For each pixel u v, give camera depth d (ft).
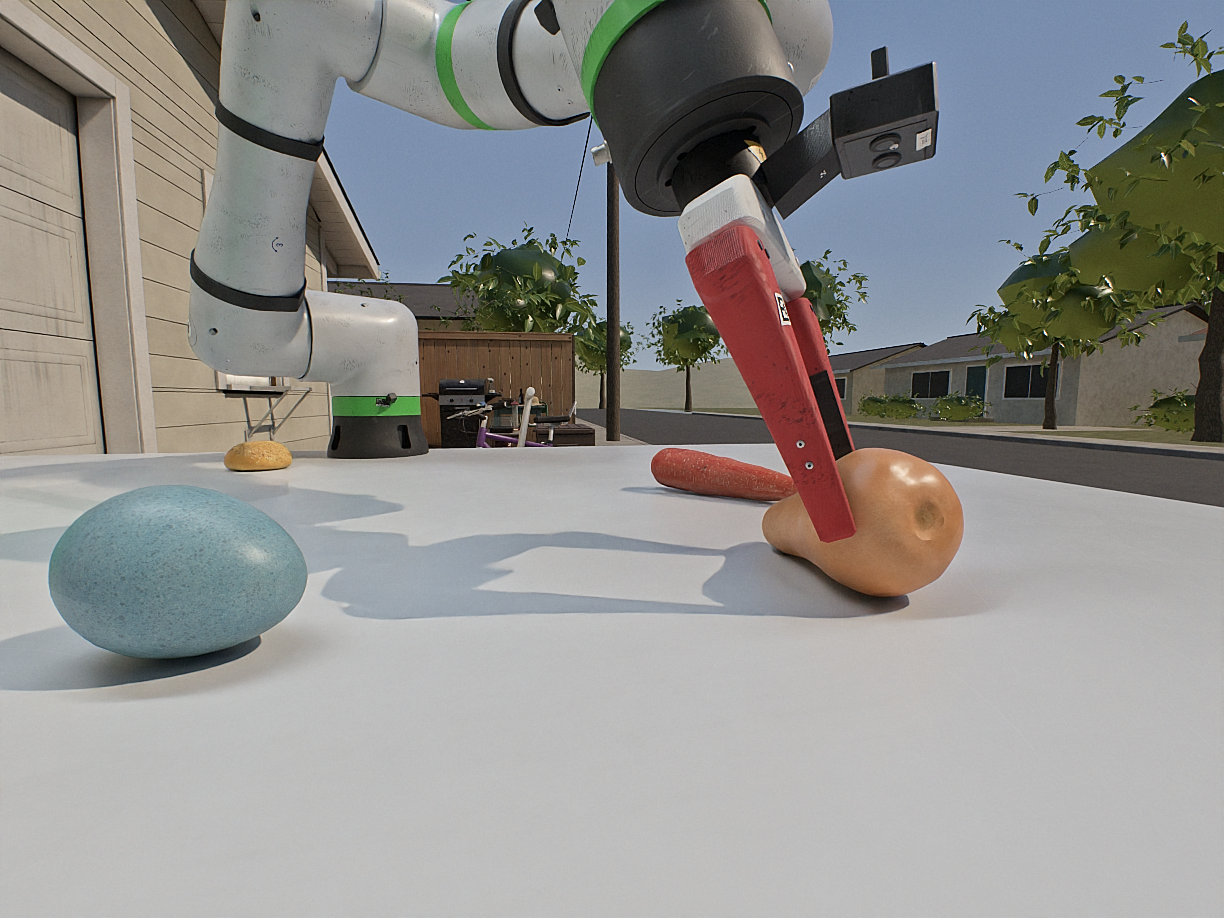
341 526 1.239
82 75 6.903
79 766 0.414
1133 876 0.316
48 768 0.410
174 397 8.874
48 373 6.994
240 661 0.592
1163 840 0.342
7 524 1.237
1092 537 1.132
